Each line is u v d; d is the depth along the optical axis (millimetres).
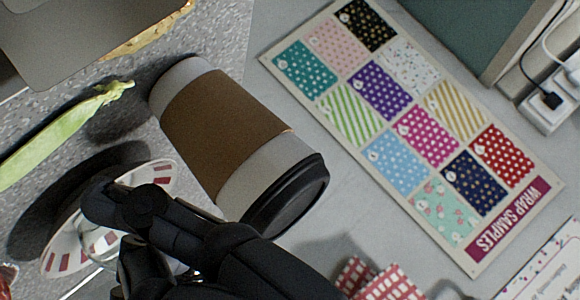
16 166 364
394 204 1747
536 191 1804
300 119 1804
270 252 188
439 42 1954
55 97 358
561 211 1801
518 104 1909
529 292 1700
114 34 221
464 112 1866
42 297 565
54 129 367
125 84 383
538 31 1744
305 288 177
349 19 1933
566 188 1829
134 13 225
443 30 1903
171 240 201
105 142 438
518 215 1771
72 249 495
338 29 1915
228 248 192
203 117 409
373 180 1765
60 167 419
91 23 219
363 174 1767
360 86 1855
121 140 453
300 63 1858
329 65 1868
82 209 217
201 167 410
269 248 190
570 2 1782
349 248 1687
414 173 1777
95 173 462
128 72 393
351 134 1796
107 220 213
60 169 421
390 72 1885
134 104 428
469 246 1720
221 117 407
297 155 403
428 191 1763
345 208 1726
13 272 431
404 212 1742
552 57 1918
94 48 217
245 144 400
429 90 1879
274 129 410
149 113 453
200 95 413
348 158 1779
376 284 1552
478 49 1844
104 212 213
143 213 206
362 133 1801
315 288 178
